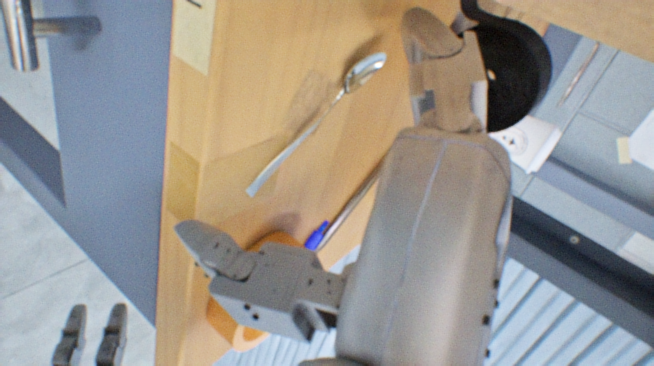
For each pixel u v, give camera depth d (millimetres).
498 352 1016
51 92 1046
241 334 296
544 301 906
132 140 253
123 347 562
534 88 349
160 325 311
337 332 121
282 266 153
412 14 198
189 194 227
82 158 305
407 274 114
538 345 946
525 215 913
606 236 837
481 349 124
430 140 133
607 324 845
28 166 436
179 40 190
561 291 874
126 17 215
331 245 449
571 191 796
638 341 816
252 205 269
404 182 126
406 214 120
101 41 237
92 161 296
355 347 114
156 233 275
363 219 492
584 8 161
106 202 305
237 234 276
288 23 204
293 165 286
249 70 200
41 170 436
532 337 946
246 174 245
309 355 1481
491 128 389
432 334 109
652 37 152
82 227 351
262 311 147
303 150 286
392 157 135
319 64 244
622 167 782
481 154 125
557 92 804
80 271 1447
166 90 216
